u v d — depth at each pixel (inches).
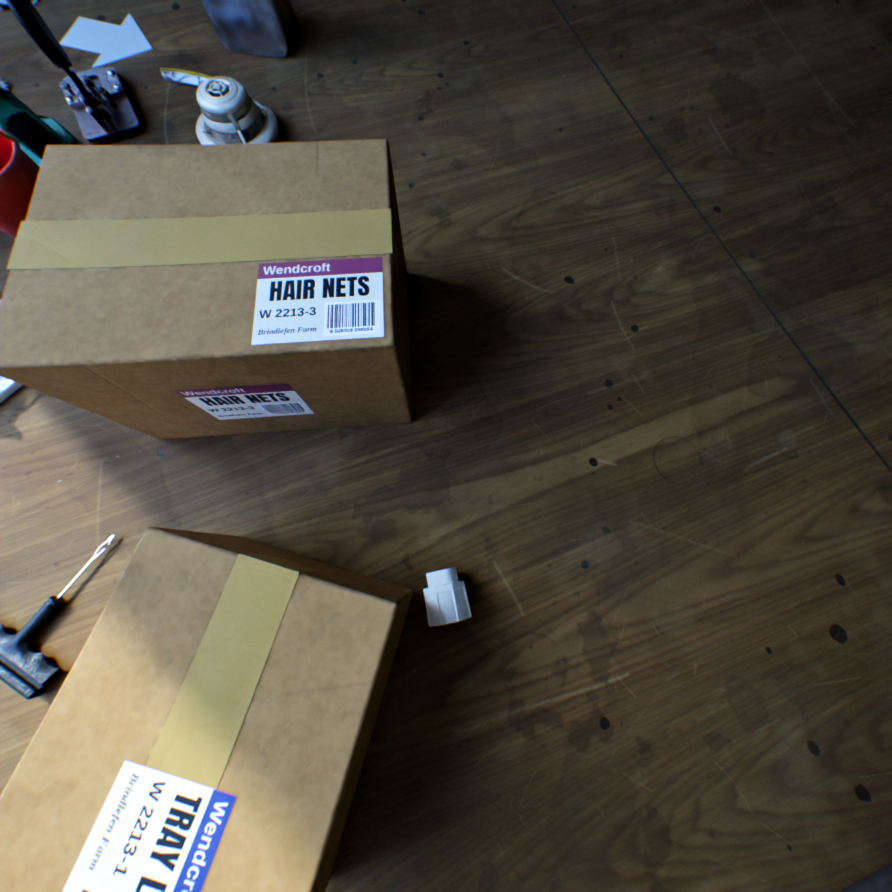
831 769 14.77
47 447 18.03
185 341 11.76
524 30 27.19
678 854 13.96
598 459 18.15
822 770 14.76
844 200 22.92
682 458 18.21
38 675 14.94
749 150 24.06
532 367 19.51
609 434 18.52
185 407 14.93
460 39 26.86
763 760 14.80
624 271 21.32
